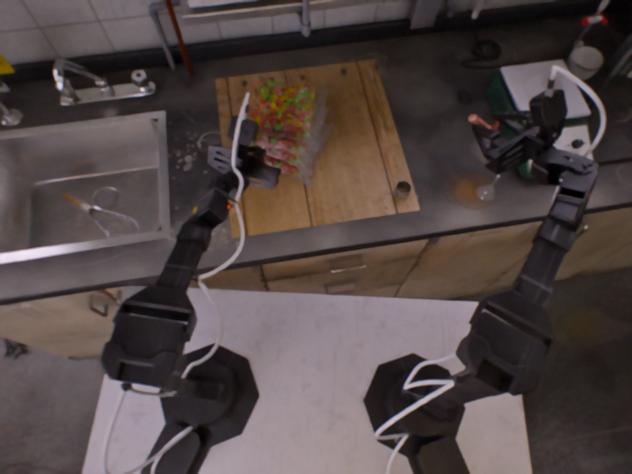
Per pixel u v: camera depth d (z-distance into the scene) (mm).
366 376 977
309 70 1275
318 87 1250
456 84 1259
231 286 1232
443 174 1138
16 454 1678
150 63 1269
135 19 1157
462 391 641
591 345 1856
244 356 993
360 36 1308
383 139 1180
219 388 816
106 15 1133
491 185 1126
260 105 953
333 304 1043
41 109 1215
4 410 1740
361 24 1283
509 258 1444
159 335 568
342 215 1087
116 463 905
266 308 1038
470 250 1299
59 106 1219
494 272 1574
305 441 924
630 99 1241
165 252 1046
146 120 1202
